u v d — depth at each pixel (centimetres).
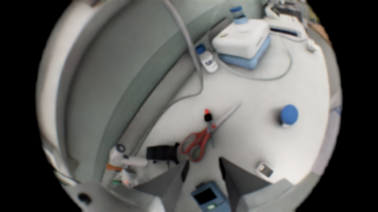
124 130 35.7
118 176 36.7
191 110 30.5
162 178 5.2
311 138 5.7
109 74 24.4
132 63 27.8
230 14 37.9
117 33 19.8
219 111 24.4
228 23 38.2
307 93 9.6
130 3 15.9
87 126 23.7
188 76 40.5
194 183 17.2
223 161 7.6
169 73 35.3
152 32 26.4
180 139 27.1
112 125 31.5
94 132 26.6
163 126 34.7
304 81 10.8
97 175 31.2
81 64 15.8
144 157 32.0
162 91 36.9
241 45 18.1
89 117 23.7
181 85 40.6
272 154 11.4
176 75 37.3
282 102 14.5
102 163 32.6
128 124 35.9
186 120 29.6
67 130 15.6
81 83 18.1
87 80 19.6
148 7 20.3
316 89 7.2
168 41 31.0
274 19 29.3
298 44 13.1
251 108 19.3
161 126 35.4
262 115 16.8
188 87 37.7
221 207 9.0
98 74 21.8
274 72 18.5
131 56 26.5
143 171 28.2
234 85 25.3
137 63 28.8
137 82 31.7
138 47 26.4
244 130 18.0
